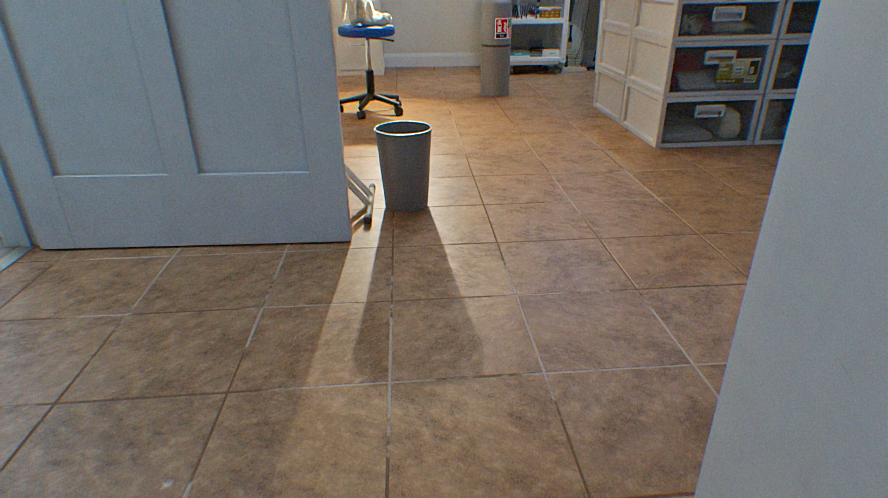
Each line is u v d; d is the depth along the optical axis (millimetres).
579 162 2607
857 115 559
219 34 1560
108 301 1523
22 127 1628
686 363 1271
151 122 1653
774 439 709
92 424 1111
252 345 1339
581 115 3453
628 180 2380
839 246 588
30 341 1361
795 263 656
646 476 989
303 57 1583
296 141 1698
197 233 1795
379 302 1512
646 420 1111
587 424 1101
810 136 623
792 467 678
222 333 1385
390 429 1092
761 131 2821
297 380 1224
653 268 1676
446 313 1460
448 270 1670
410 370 1252
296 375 1239
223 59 1588
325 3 1527
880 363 544
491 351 1313
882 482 549
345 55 4737
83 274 1659
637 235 1885
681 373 1240
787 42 2642
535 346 1332
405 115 3478
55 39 1546
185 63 1588
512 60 4722
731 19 2572
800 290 649
